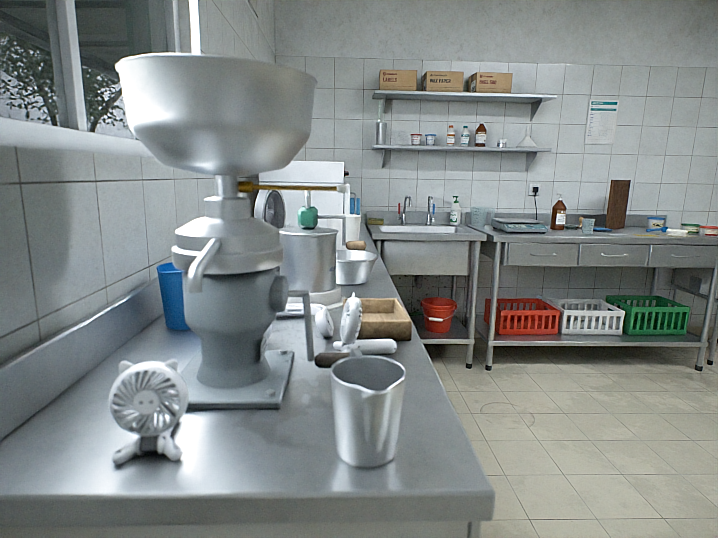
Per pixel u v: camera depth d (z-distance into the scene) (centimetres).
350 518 50.2
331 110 315.5
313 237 112.8
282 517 49.8
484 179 328.9
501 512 169.2
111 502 48.7
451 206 332.0
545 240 273.8
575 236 274.8
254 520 49.8
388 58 310.0
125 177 94.8
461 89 296.8
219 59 53.9
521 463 198.4
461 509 50.5
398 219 322.8
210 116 55.5
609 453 207.0
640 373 293.2
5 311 61.2
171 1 136.7
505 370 293.7
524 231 283.9
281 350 83.7
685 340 297.2
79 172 78.1
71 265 76.1
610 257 278.0
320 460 55.1
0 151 60.0
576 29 310.8
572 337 298.7
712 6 311.1
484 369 294.6
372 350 86.4
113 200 89.9
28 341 65.8
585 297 350.0
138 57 54.8
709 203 338.7
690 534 160.7
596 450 209.0
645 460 202.4
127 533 51.8
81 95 90.1
